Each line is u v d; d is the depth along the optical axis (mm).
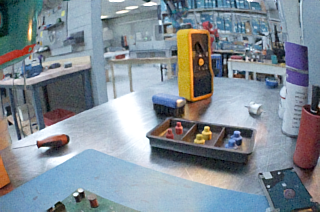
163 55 3181
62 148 394
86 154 366
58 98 2674
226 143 366
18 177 282
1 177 238
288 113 356
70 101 2517
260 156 317
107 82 6112
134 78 6405
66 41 2070
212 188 258
